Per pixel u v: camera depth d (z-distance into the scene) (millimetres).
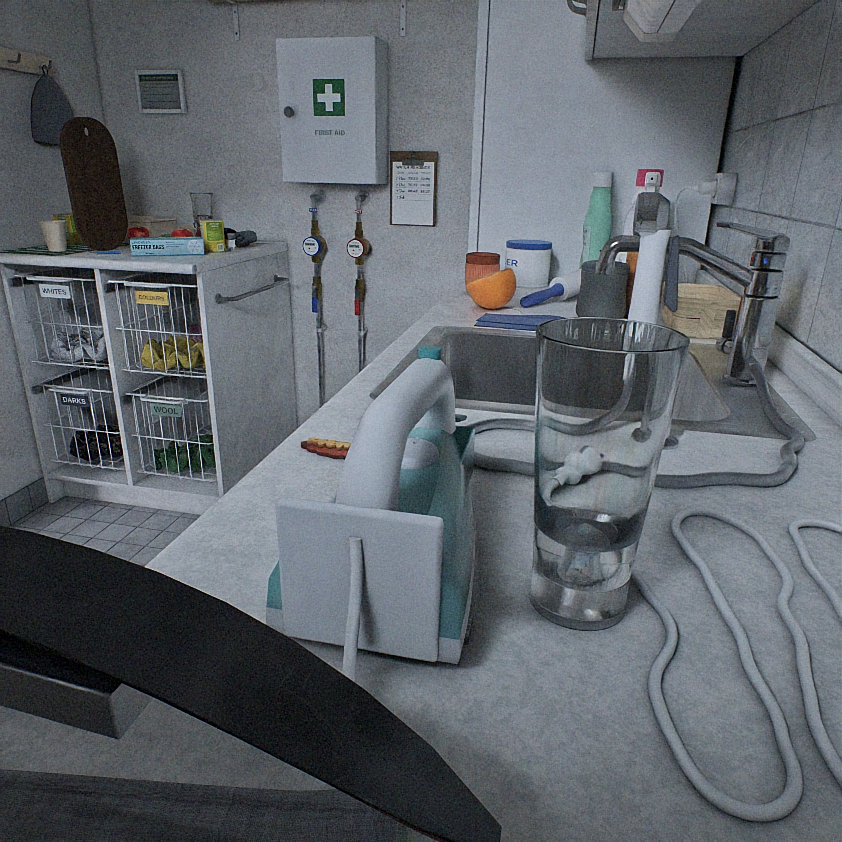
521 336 1113
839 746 319
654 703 336
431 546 324
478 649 379
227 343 2106
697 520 527
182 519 2277
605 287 1181
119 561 232
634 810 285
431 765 214
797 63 1063
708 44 1336
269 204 2443
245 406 2271
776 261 807
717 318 1101
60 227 2037
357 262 2371
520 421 701
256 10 2217
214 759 305
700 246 831
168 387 2406
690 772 297
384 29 2147
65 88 2274
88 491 2391
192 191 2494
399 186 2297
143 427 2283
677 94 1513
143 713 330
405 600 339
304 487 568
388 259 2413
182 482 2286
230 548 475
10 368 2163
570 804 287
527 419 737
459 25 2094
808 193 953
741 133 1392
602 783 297
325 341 2586
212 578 440
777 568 458
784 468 596
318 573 346
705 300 1090
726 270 832
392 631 348
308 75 2107
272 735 193
